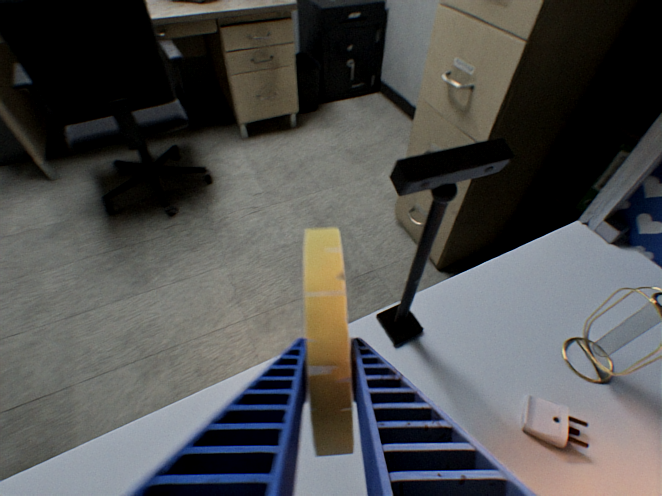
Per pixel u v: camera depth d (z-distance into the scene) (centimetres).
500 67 94.3
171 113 153.6
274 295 146.9
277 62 196.1
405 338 57.1
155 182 176.5
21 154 201.0
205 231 170.4
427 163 32.5
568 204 128.5
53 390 119.3
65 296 144.1
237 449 8.6
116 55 121.3
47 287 146.8
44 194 185.5
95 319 137.5
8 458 105.9
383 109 255.8
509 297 64.0
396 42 235.9
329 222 176.5
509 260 69.9
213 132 229.7
